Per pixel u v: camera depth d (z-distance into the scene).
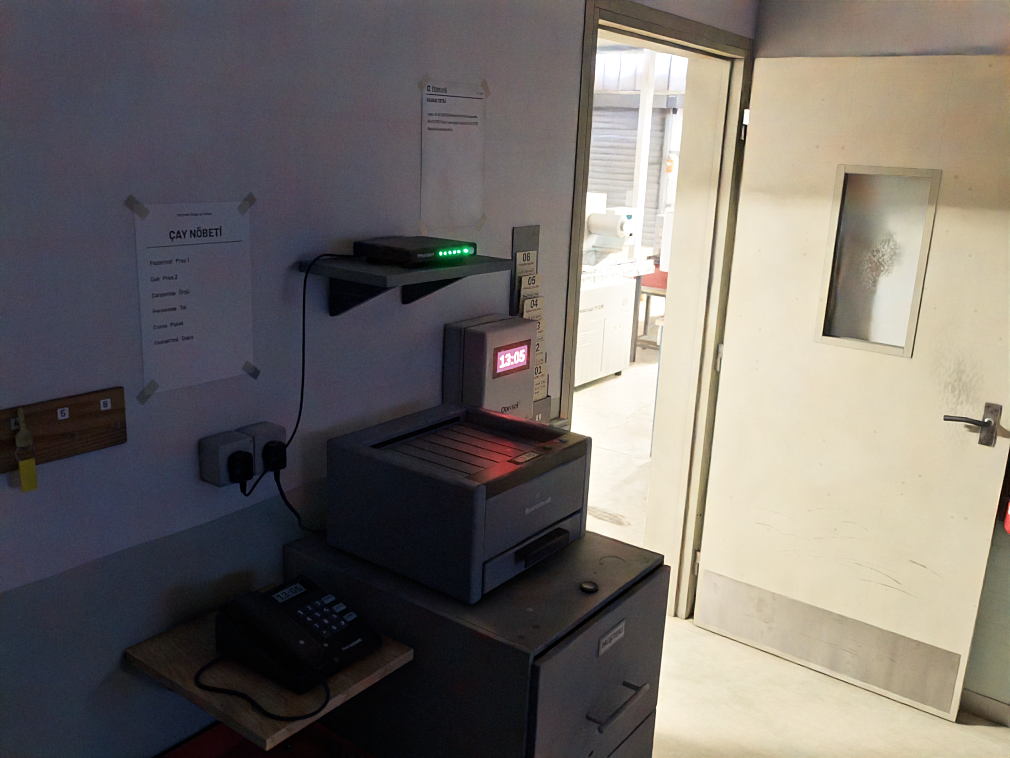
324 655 1.434
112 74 1.280
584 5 2.194
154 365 1.421
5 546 1.283
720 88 3.050
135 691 1.508
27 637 1.335
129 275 1.359
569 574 1.653
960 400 2.768
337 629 1.491
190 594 1.563
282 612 1.437
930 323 2.779
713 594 3.406
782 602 3.242
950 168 2.670
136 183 1.340
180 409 1.476
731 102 3.049
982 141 2.608
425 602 1.529
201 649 1.484
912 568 2.946
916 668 2.995
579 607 1.537
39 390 1.280
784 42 2.985
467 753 1.514
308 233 1.626
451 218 1.938
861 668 3.109
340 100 1.628
